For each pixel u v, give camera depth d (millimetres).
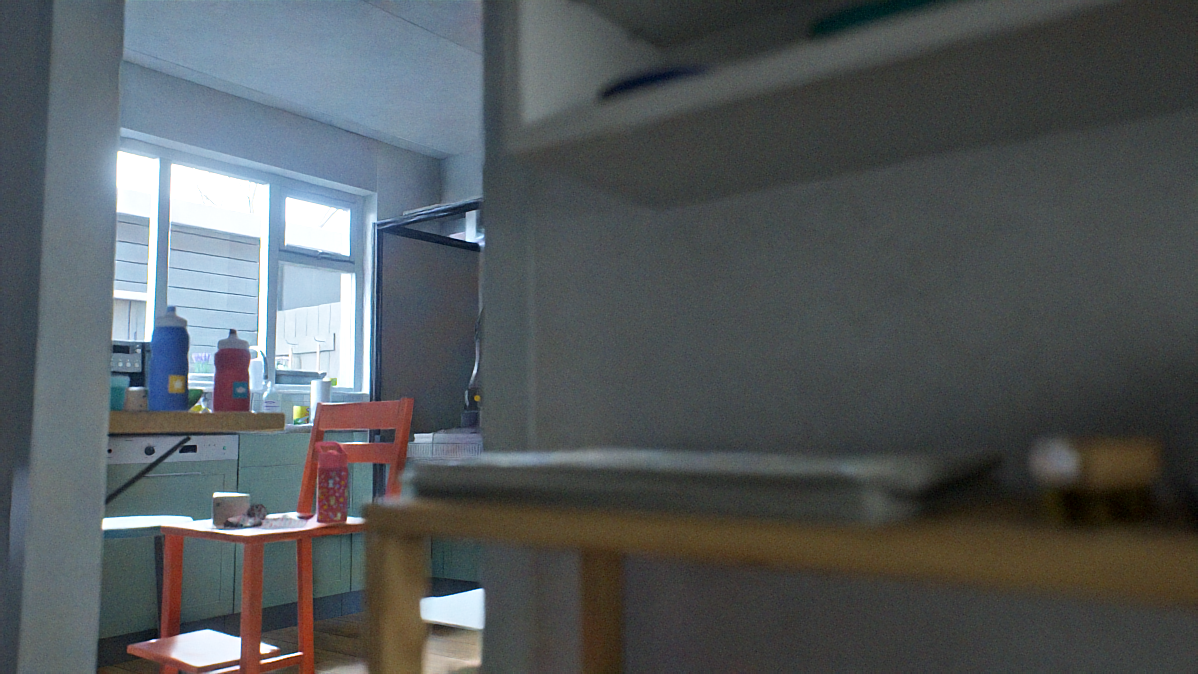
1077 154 546
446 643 3764
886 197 613
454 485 512
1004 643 549
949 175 590
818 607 620
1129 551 301
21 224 1463
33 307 1404
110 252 1480
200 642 2094
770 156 589
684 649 680
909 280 600
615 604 689
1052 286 548
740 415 667
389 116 4997
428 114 4970
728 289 681
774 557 375
